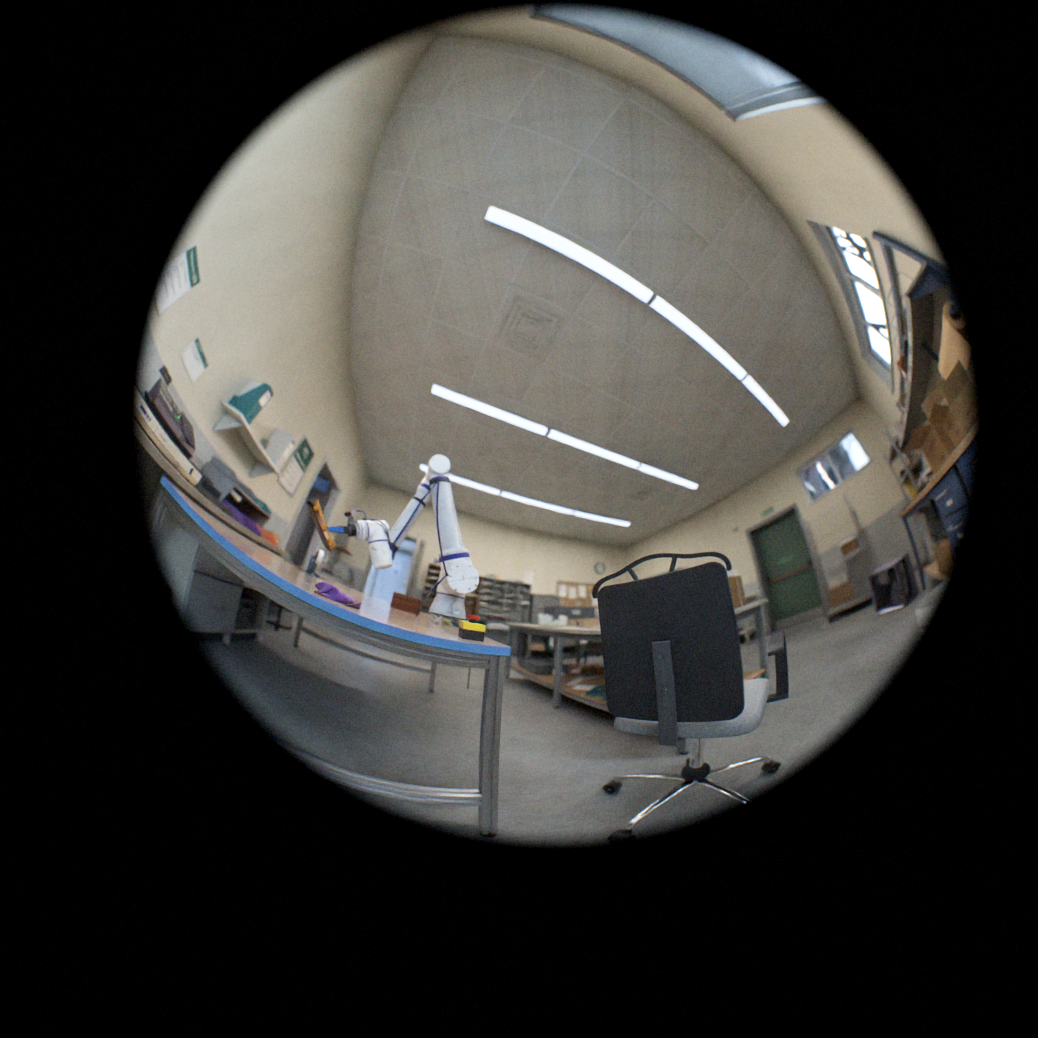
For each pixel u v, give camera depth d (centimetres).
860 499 200.1
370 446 381.1
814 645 105.9
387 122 74.0
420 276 186.8
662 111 79.1
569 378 270.0
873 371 146.4
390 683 109.6
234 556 24.7
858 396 237.8
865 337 138.9
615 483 423.7
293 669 51.9
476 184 132.7
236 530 56.2
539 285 197.8
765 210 118.9
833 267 108.8
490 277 191.9
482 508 523.5
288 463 166.3
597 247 171.3
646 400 287.0
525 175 129.5
